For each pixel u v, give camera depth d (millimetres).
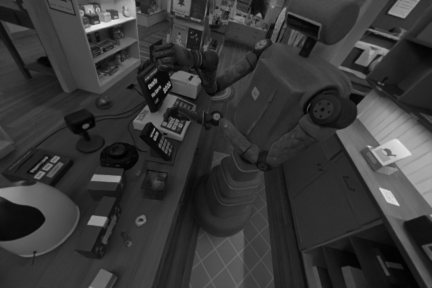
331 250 1197
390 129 1285
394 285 883
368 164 1114
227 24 4015
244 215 1420
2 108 1878
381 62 1225
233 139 742
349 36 2035
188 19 1475
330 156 1335
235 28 5636
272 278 1300
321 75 553
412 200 963
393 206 899
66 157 680
